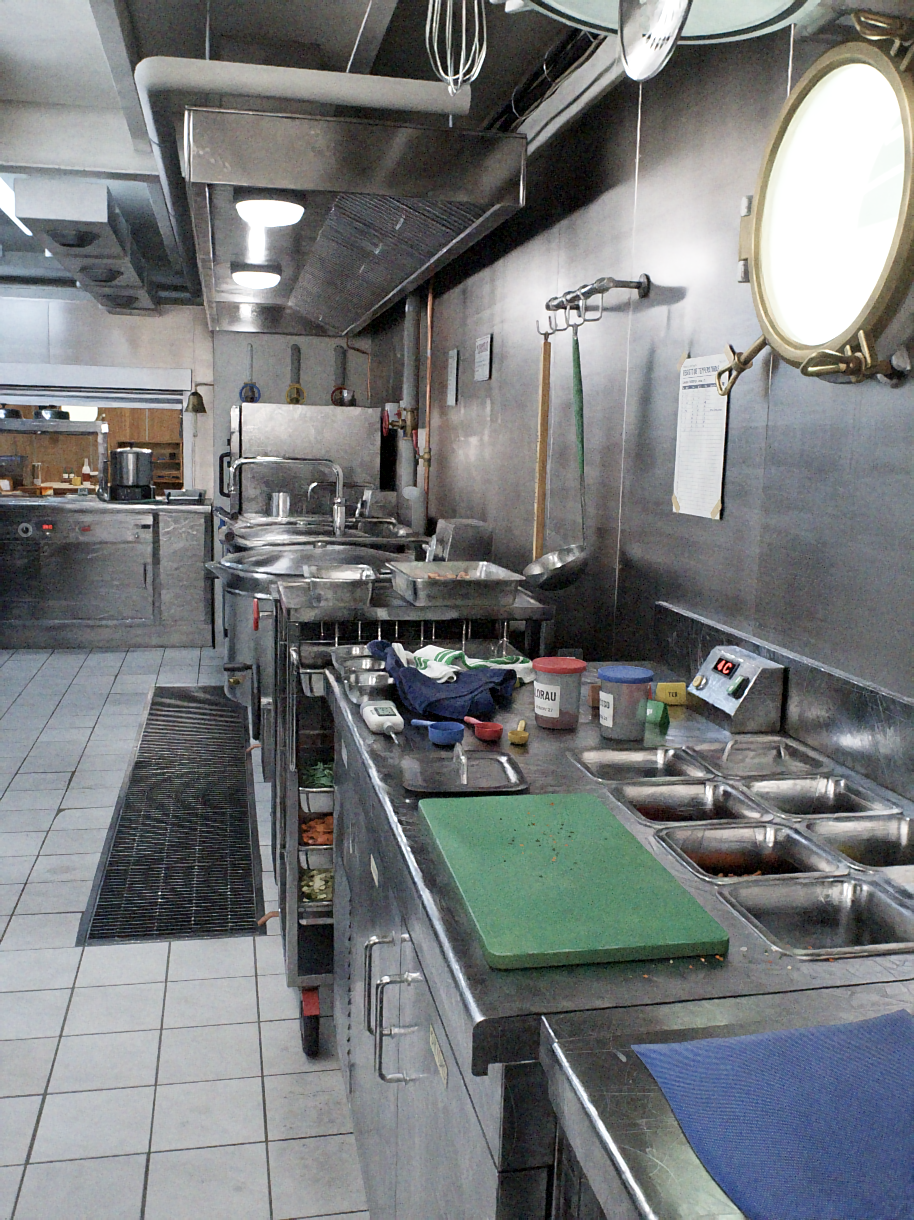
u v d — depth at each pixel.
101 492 6.462
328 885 2.510
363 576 2.502
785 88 1.716
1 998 2.534
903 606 1.427
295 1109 2.153
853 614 1.541
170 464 12.075
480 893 1.024
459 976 0.898
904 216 1.316
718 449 1.954
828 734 1.566
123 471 6.772
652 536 2.276
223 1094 2.194
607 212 2.528
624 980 0.895
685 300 2.103
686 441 2.090
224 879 3.275
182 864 3.369
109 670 6.051
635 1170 0.657
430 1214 1.144
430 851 1.165
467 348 3.993
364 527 4.433
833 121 1.490
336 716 1.839
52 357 6.928
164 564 6.609
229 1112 2.136
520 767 1.477
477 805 1.271
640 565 2.341
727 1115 0.713
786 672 1.685
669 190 2.172
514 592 2.366
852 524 1.543
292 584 2.579
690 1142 0.684
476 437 3.854
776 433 1.757
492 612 2.289
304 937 2.513
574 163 2.761
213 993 2.594
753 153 1.823
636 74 0.730
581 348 2.718
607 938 0.938
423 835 1.211
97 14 2.496
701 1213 0.621
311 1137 2.069
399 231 3.556
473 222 3.081
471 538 2.845
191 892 3.166
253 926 2.959
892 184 1.358
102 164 3.715
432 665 1.913
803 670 1.635
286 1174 1.959
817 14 1.454
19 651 6.486
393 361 5.744
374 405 6.482
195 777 4.225
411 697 1.751
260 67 2.505
